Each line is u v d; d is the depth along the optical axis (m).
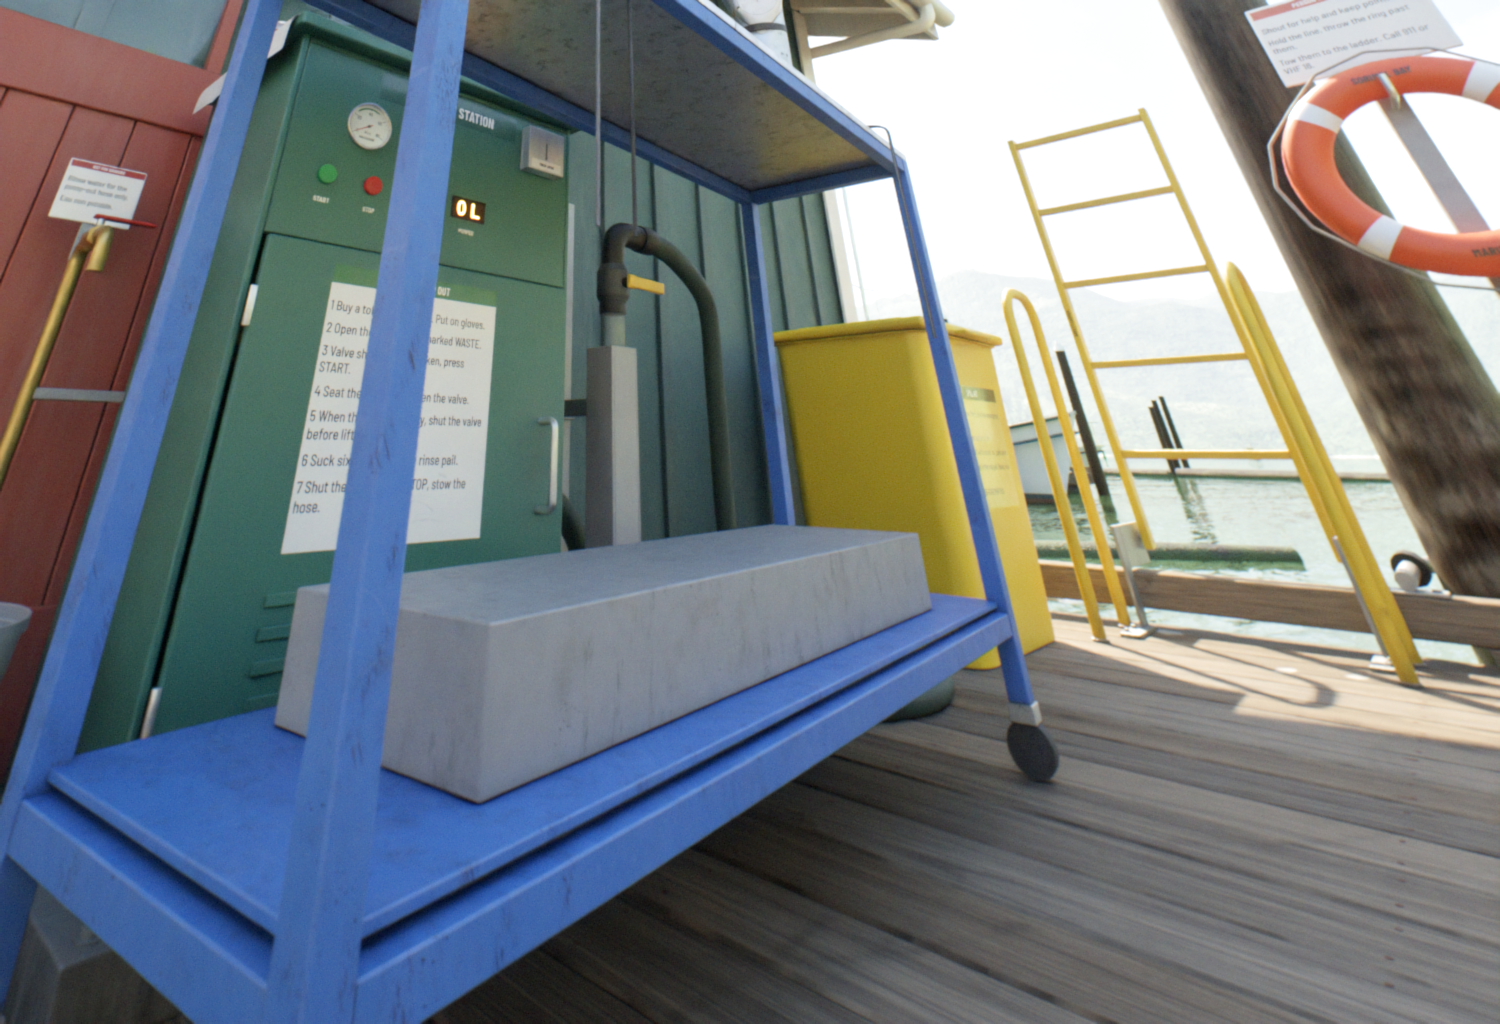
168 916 0.422
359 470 0.473
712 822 0.582
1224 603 2.056
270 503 0.888
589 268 2.169
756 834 0.971
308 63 1.166
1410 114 2.097
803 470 2.152
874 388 2.089
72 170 1.222
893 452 1.996
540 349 1.252
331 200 1.106
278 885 0.421
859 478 2.035
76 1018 0.613
